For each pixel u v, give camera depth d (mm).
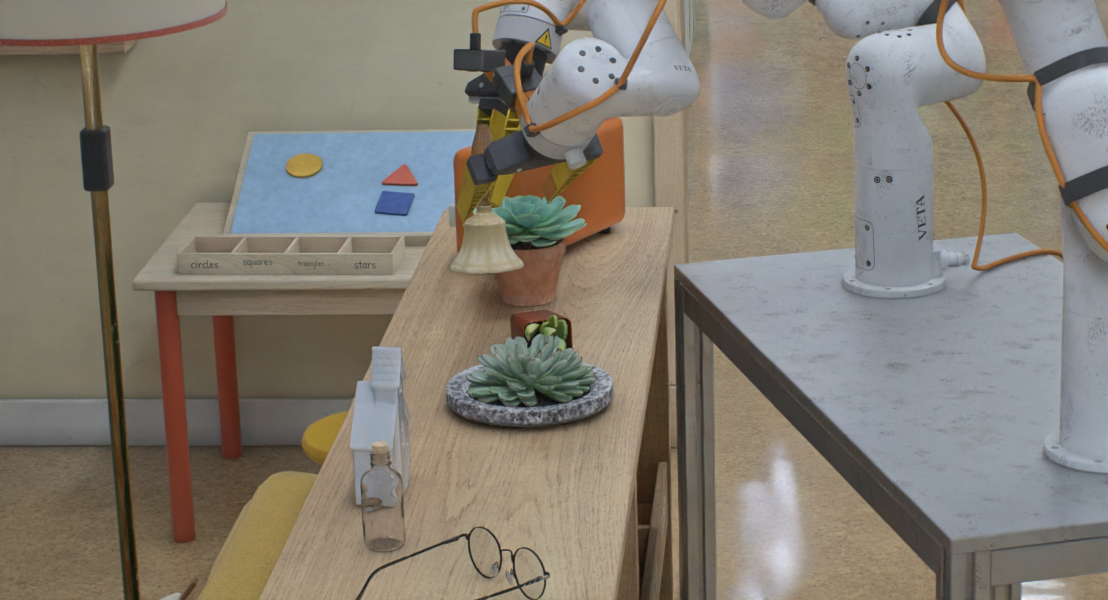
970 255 3425
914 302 3236
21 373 5568
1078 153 2515
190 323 5507
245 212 5138
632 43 2693
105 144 3374
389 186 5172
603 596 2395
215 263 4890
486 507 2615
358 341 5490
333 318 5480
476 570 2462
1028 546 2533
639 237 3541
